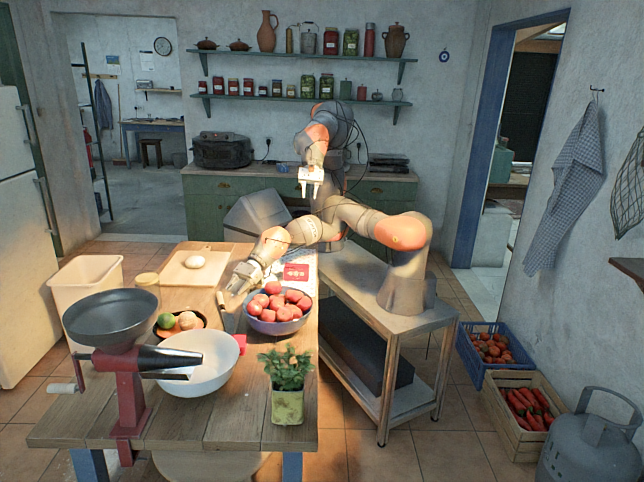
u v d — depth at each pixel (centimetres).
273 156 378.3
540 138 235.1
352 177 335.5
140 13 332.3
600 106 186.6
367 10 334.1
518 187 362.2
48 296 243.6
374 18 336.4
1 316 207.0
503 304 274.0
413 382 217.3
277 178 336.9
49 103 343.1
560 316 211.4
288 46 331.5
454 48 346.0
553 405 210.0
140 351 102.9
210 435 108.1
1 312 206.9
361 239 358.9
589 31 195.7
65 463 182.5
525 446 187.9
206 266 194.3
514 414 202.9
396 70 351.9
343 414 214.7
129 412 107.1
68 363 242.2
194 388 112.4
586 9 198.3
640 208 162.0
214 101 359.1
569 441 152.4
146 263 365.7
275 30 338.8
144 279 155.8
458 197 365.8
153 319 99.4
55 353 249.9
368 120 367.3
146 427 109.7
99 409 114.7
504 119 819.7
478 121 329.8
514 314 258.9
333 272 220.4
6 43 302.9
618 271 172.5
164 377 103.5
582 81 199.6
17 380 219.7
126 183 600.1
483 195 353.6
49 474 177.4
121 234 423.2
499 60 312.8
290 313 141.9
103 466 126.2
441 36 342.4
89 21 642.4
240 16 334.5
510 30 305.1
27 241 224.2
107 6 330.2
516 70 785.2
